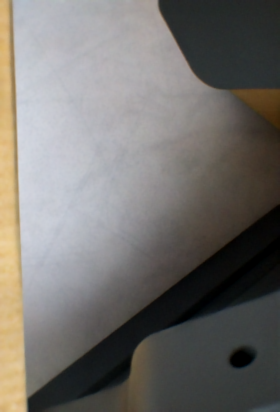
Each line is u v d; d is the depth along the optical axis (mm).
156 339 80
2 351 147
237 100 306
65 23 267
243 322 76
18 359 149
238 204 310
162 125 290
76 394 260
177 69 291
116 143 280
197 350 76
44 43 264
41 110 265
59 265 272
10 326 148
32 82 262
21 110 261
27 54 261
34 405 264
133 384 78
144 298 291
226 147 305
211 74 163
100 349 278
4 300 147
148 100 286
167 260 295
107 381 263
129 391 82
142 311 289
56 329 273
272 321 74
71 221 273
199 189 300
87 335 280
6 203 145
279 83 154
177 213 296
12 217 146
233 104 305
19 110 261
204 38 157
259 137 313
